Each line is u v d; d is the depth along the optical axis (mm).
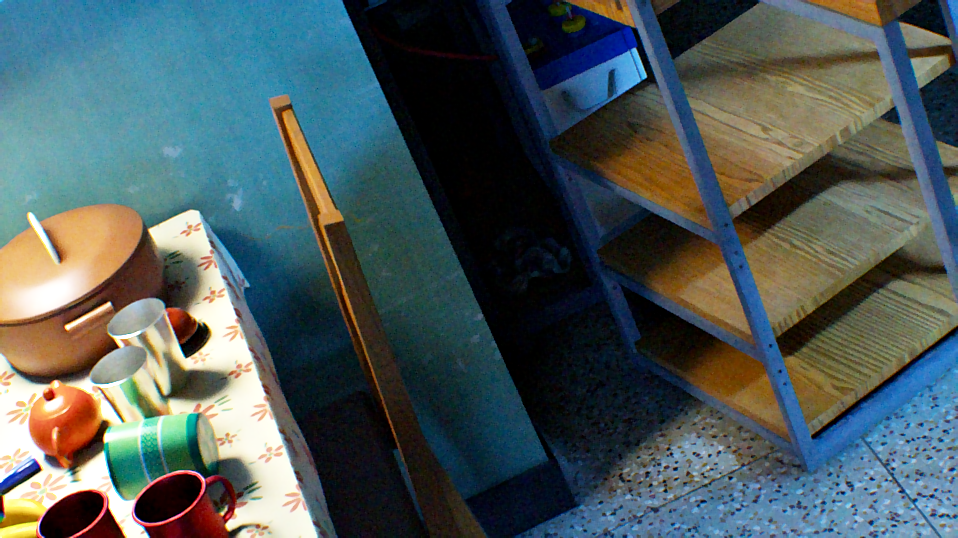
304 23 3131
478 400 3476
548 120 3580
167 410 2727
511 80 3690
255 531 2512
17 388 2955
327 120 3205
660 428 3690
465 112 4489
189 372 2822
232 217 3233
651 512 3525
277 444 2637
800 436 3427
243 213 3234
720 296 3473
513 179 4312
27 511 2652
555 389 3881
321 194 2735
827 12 2619
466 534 3327
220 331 2890
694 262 3574
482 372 3455
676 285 3540
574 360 3931
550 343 3999
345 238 2663
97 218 2979
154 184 3179
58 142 3113
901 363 3521
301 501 2528
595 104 3795
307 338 3351
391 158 3257
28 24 3027
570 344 3975
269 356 2986
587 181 3855
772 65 3535
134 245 2922
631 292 4039
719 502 3487
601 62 3759
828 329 3636
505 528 3580
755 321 3312
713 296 3480
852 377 3513
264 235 3258
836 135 3313
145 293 2929
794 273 3453
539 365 3956
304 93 3177
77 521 2567
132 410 2694
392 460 3059
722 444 3600
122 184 3166
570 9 3837
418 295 3367
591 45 3740
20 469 2760
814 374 3554
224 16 3096
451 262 3357
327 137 3216
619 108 3593
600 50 3748
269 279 3292
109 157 3143
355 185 3261
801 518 3388
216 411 2740
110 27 3060
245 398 2741
